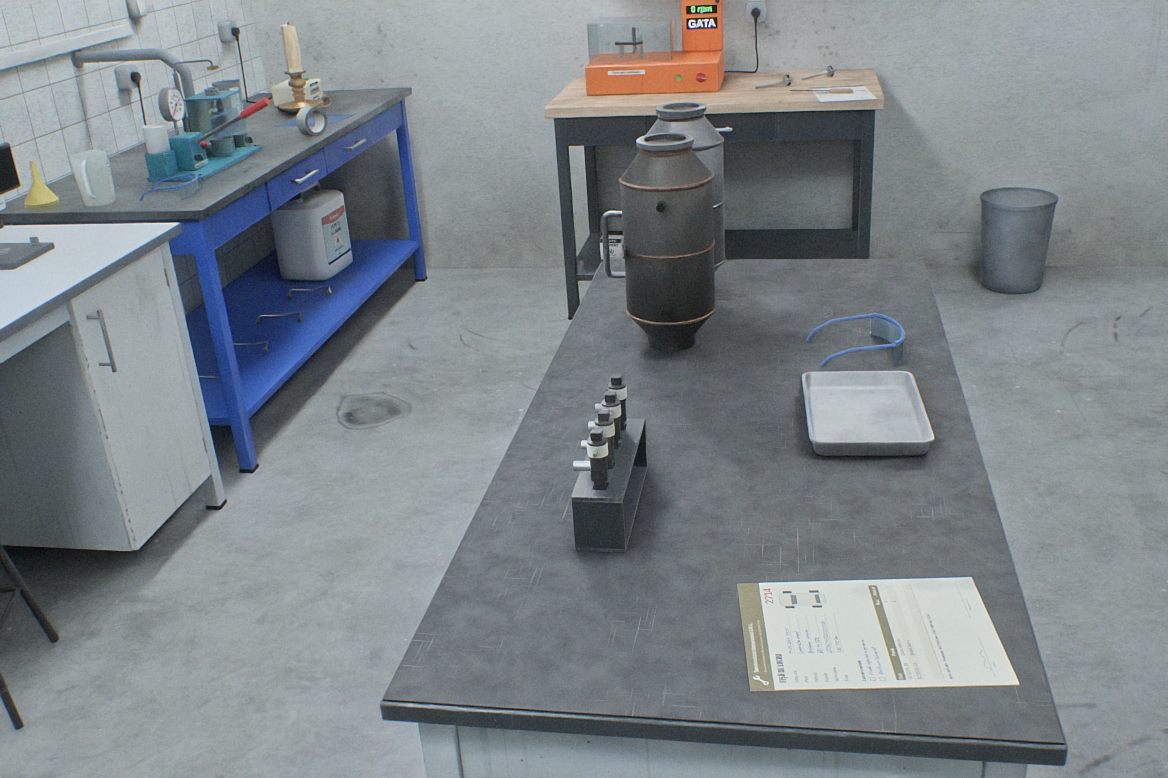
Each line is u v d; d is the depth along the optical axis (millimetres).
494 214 5424
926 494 1636
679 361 2132
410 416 4052
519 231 5439
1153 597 2818
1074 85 4747
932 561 1481
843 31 4814
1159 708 2455
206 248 3411
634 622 1401
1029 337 4359
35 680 2788
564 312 4919
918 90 4863
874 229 5147
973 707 1223
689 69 4510
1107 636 2691
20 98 3651
